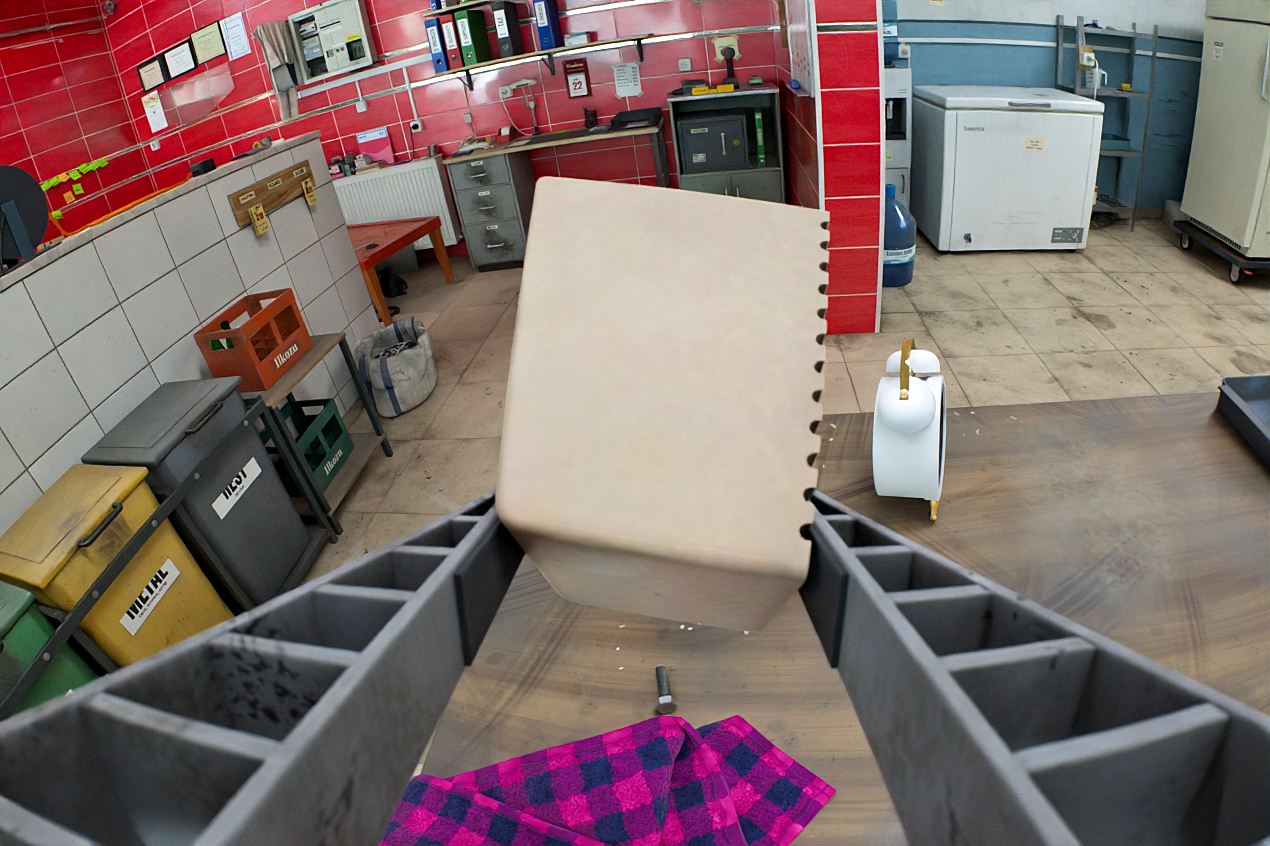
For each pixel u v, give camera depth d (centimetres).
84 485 109.6
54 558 89.0
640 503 8.6
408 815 30.9
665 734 32.3
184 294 164.9
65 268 121.6
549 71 337.6
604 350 10.0
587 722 37.4
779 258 10.9
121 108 363.8
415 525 184.5
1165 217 308.7
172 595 117.9
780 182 317.4
